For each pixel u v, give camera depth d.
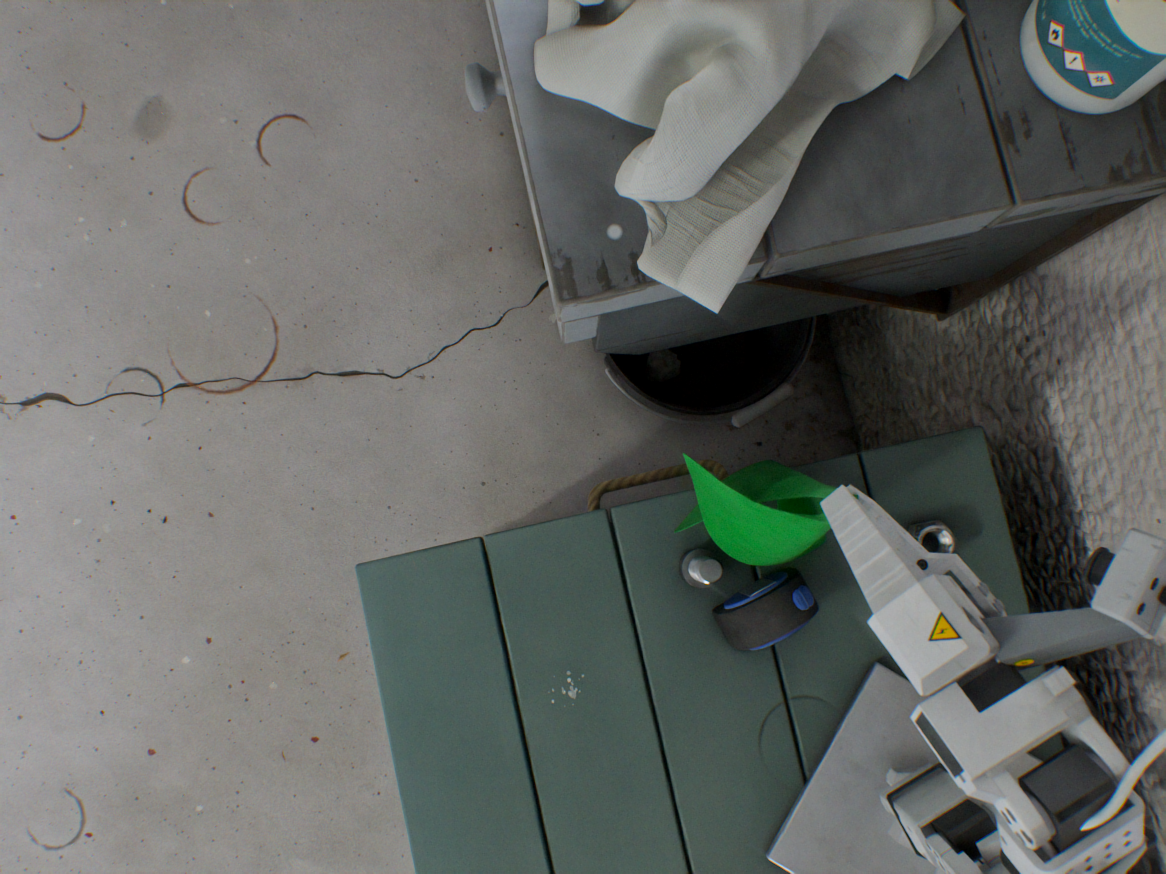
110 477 1.264
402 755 0.712
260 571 1.256
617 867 0.708
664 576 0.727
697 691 0.720
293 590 1.255
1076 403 0.749
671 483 1.278
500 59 0.553
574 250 0.525
